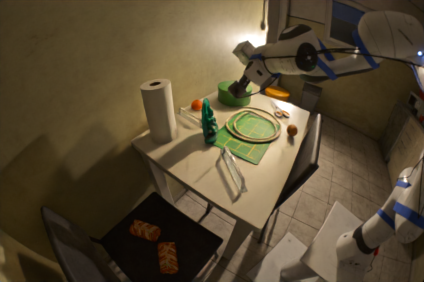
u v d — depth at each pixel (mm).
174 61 690
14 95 197
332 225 451
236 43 1032
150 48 559
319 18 1544
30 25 149
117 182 680
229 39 947
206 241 581
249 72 412
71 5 229
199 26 701
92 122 486
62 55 297
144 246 544
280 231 986
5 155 198
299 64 287
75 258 234
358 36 186
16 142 237
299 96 2496
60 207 431
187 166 542
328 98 2148
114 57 456
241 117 777
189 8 595
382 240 192
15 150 236
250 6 960
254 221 385
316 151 477
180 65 731
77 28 294
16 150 240
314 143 518
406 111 917
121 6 368
